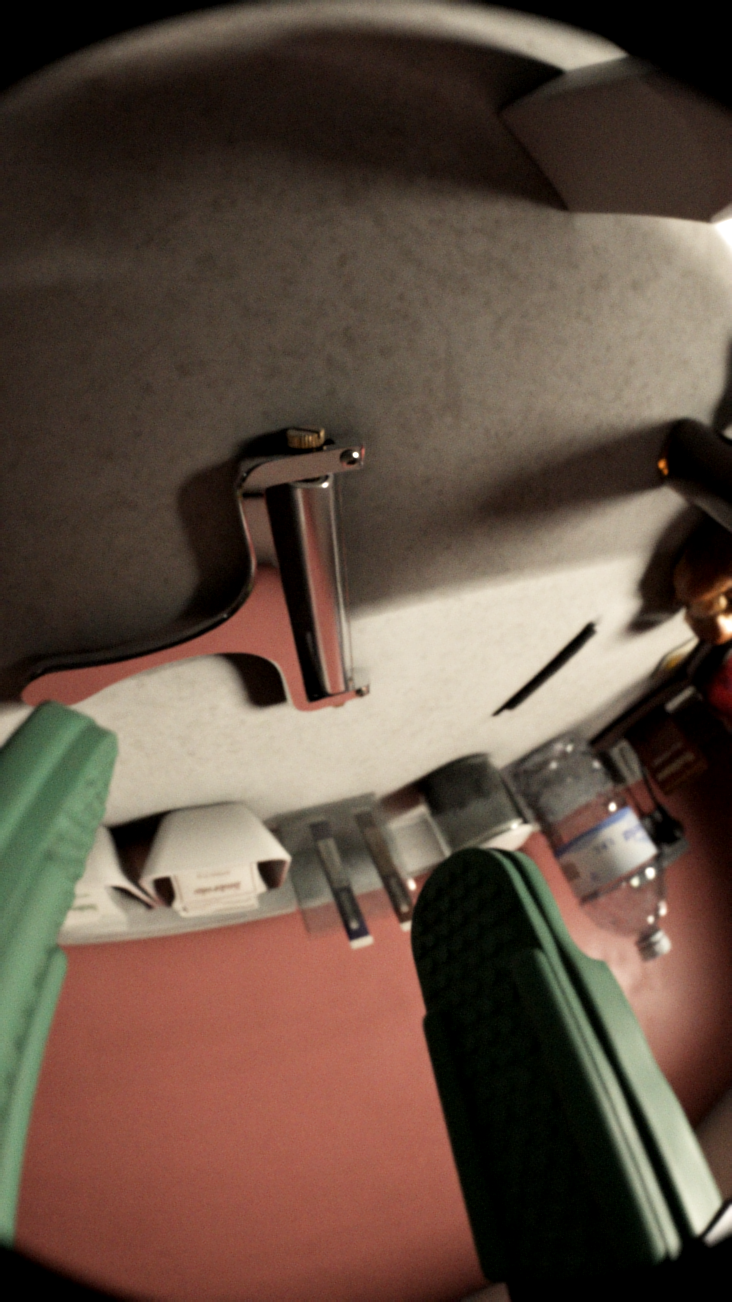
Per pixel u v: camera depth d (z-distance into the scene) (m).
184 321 0.084
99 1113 0.196
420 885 0.436
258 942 0.361
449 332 0.107
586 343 0.117
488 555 0.192
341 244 0.079
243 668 0.196
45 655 0.149
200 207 0.060
